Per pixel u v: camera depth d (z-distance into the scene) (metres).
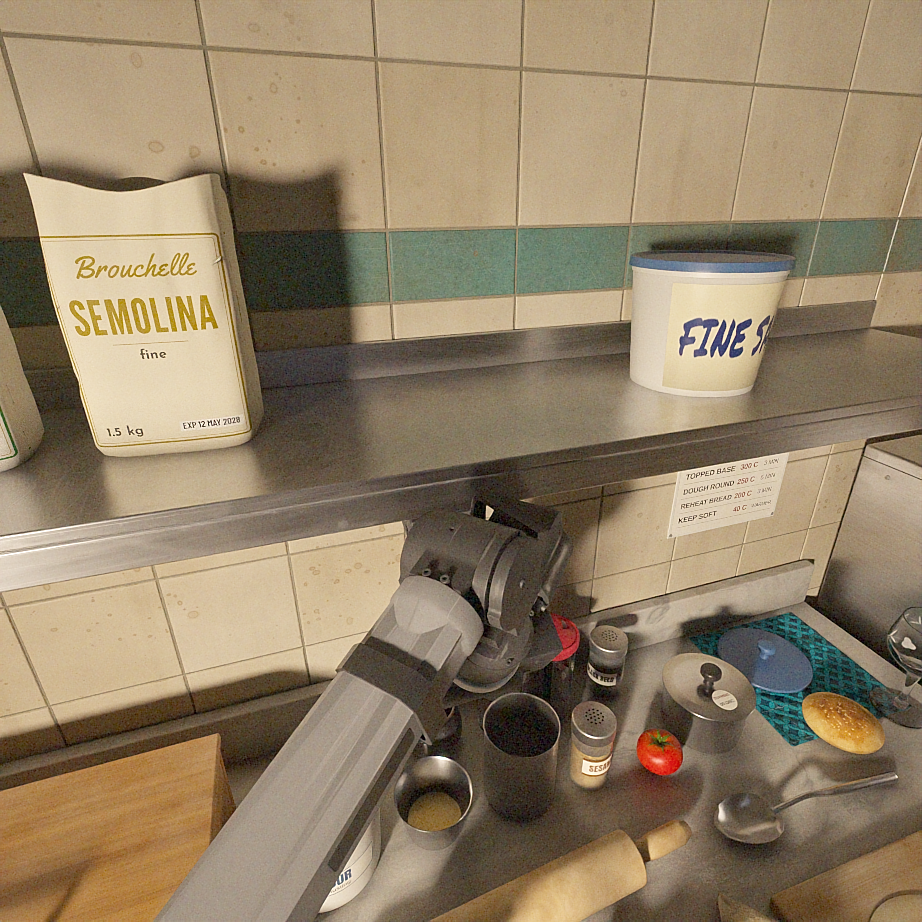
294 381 0.603
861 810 0.697
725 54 0.629
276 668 0.756
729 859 0.647
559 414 0.516
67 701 0.678
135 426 0.423
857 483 0.959
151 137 0.492
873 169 0.755
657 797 0.715
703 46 0.617
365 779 0.242
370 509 0.407
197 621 0.691
